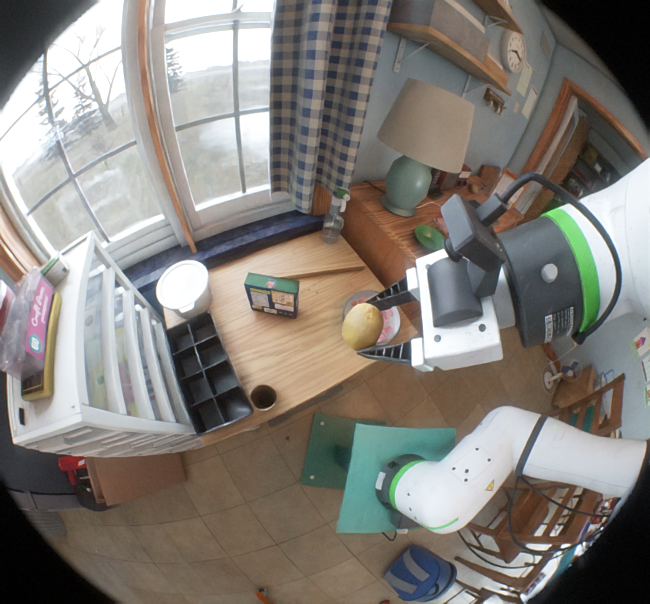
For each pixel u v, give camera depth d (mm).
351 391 1193
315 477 907
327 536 719
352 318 225
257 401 482
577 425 518
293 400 509
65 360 178
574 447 132
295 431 1045
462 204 100
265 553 616
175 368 460
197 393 481
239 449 953
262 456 950
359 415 1122
